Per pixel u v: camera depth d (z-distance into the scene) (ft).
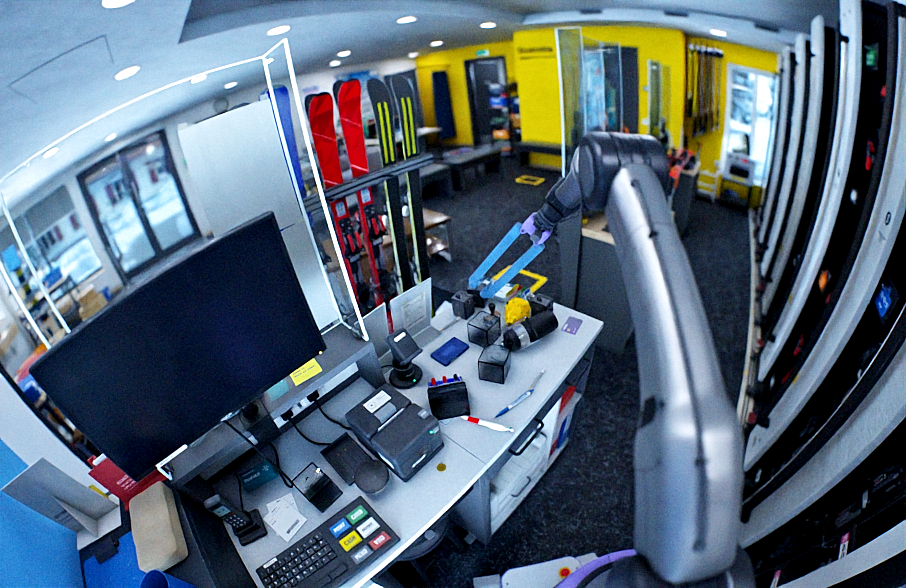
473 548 4.141
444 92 23.378
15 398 1.881
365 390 3.345
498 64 33.872
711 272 8.513
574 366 3.488
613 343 6.665
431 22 10.731
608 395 5.947
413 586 3.735
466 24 11.841
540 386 3.098
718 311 7.145
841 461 1.302
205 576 1.325
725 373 5.638
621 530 3.895
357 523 2.178
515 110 18.642
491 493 3.539
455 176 15.555
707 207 12.450
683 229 9.976
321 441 2.886
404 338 3.036
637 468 0.974
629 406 5.646
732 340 6.286
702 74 10.039
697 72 10.337
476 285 3.714
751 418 4.181
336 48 12.753
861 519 0.982
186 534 1.545
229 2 4.665
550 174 17.305
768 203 8.288
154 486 1.681
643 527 0.853
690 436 0.768
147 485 1.816
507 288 4.326
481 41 17.950
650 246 1.116
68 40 1.817
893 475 0.768
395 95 4.367
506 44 18.367
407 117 4.663
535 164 18.654
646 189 1.206
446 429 2.869
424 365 3.530
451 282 9.781
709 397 0.822
